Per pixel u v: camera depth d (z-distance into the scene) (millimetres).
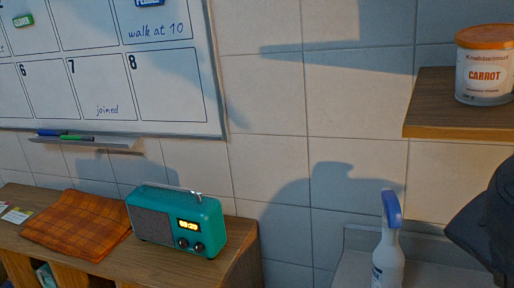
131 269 1221
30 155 1701
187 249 1182
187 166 1303
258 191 1210
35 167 1725
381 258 935
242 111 1110
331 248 1176
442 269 999
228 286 1145
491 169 866
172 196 1181
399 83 881
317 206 1133
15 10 1334
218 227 1129
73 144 1408
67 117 1456
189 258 1198
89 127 1424
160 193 1209
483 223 459
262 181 1186
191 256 1202
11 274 1586
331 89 962
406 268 1029
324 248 1188
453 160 898
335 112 983
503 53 622
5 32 1407
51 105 1468
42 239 1422
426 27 806
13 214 1637
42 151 1647
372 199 1041
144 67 1187
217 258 1169
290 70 990
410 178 966
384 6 826
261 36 986
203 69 1094
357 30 873
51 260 1361
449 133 655
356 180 1039
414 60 845
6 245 1481
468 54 653
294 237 1224
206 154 1242
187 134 1222
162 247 1265
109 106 1330
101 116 1369
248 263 1242
